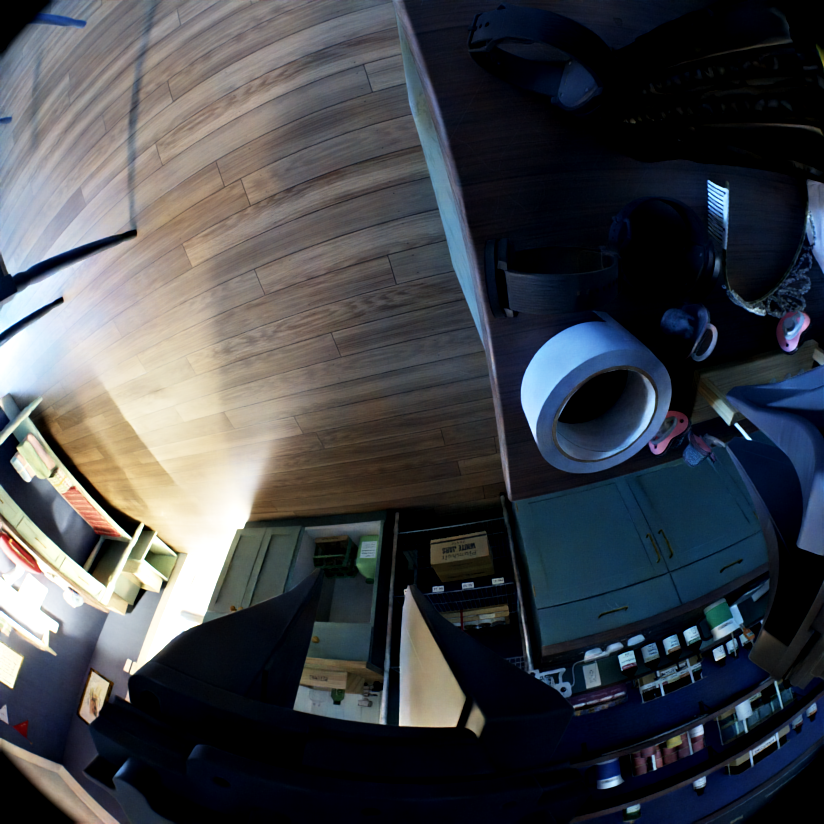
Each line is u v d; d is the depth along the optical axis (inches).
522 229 7.32
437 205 37.44
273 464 64.56
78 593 55.21
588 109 4.40
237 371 52.04
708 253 5.64
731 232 6.39
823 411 2.44
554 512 56.02
